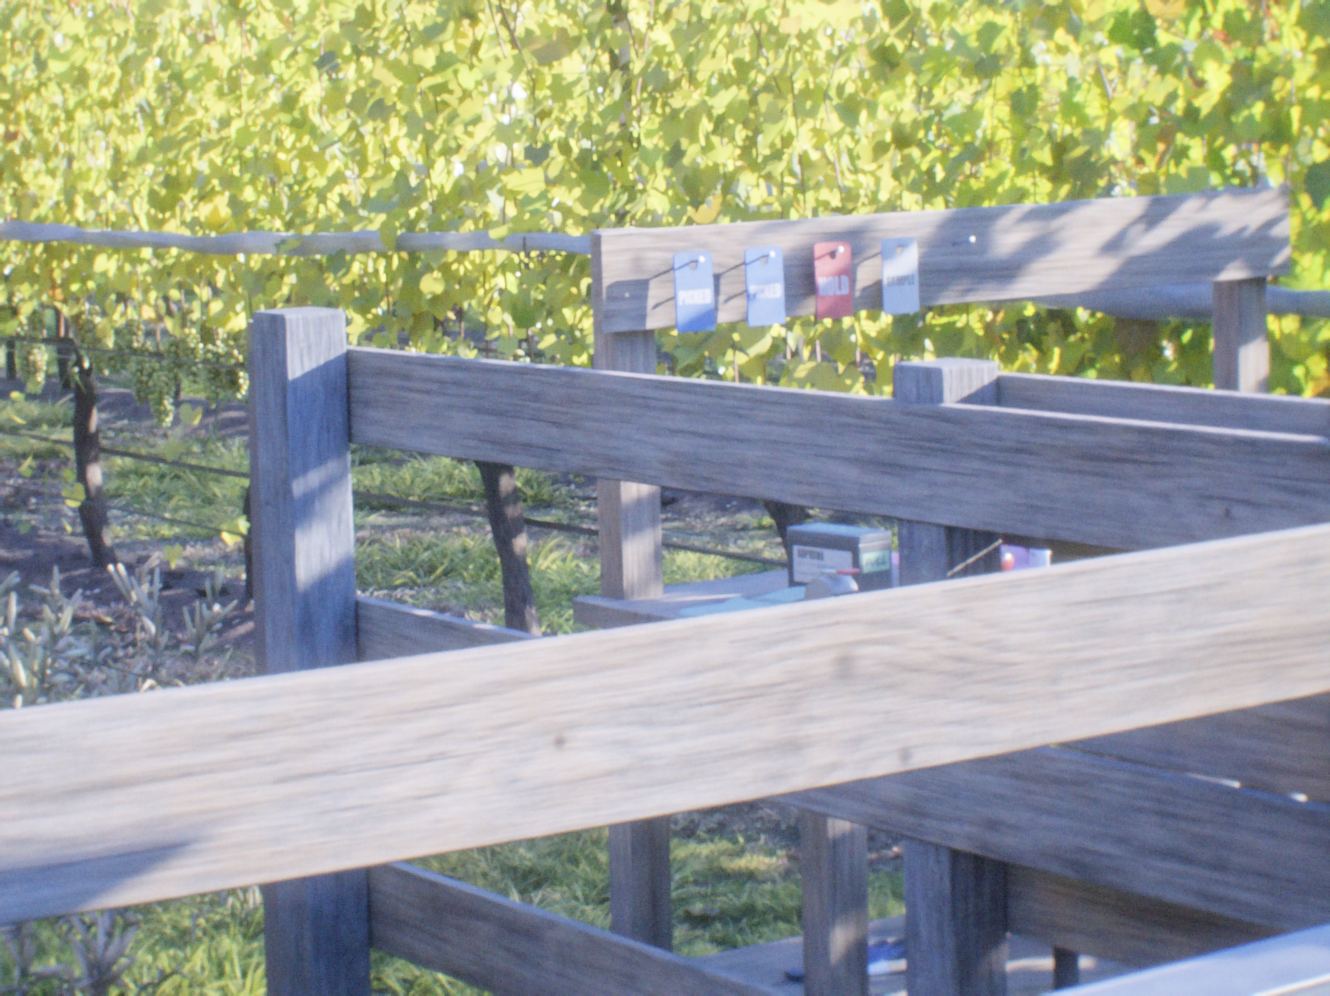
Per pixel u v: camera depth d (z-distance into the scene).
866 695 2.704
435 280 8.827
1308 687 2.964
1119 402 4.022
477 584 10.946
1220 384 5.809
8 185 11.072
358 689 2.460
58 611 6.837
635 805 2.591
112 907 2.364
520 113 9.427
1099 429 3.911
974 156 7.199
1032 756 4.040
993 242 5.446
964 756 2.760
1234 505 3.737
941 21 7.565
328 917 5.315
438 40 8.659
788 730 2.664
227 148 10.181
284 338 5.240
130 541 12.237
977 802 4.129
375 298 9.130
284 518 5.273
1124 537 3.887
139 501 13.216
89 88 10.577
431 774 2.495
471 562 11.069
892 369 8.103
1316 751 3.786
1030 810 4.049
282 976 5.385
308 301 9.487
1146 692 2.862
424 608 10.393
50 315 22.646
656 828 5.173
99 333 10.532
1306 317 6.513
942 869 4.200
